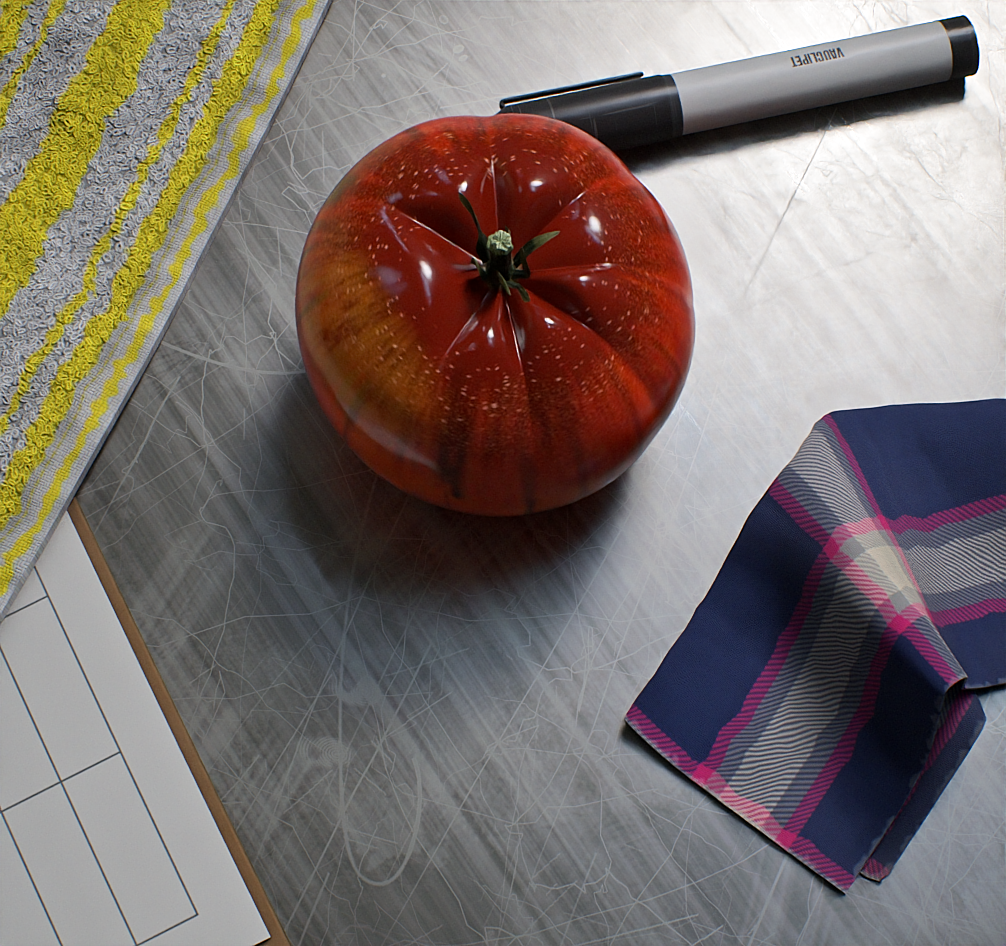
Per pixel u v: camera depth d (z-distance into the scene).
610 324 0.447
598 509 0.507
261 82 0.541
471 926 0.473
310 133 0.541
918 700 0.459
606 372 0.447
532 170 0.455
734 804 0.481
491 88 0.547
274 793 0.483
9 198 0.528
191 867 0.472
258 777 0.484
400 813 0.482
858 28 0.554
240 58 0.542
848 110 0.546
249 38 0.544
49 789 0.478
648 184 0.538
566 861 0.478
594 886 0.477
